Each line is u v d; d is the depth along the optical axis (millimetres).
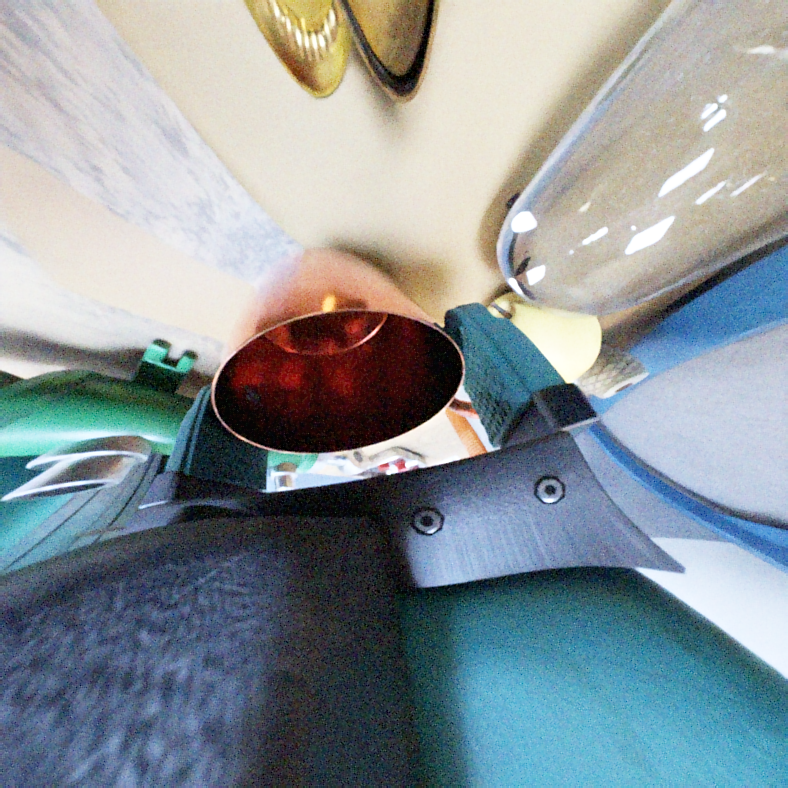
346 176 74
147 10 58
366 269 74
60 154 66
